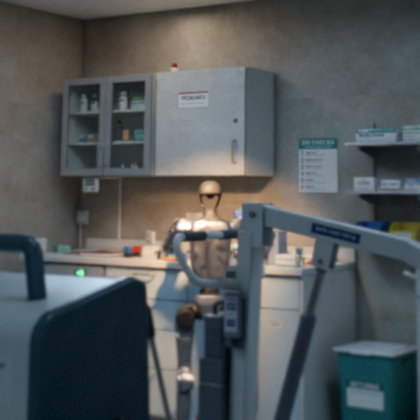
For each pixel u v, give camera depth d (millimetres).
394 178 5236
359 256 5287
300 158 5545
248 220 3039
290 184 5566
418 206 5145
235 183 5761
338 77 5488
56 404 1017
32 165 6061
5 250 1121
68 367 1037
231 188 5772
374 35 5402
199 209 5873
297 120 5593
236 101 5447
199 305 4778
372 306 5212
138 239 6086
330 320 5007
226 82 5498
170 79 5708
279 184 5604
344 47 5491
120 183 6198
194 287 5130
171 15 6165
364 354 4680
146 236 5824
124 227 6156
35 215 6052
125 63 6315
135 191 6145
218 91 5519
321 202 5448
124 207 6175
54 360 1018
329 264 2891
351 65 5454
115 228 6193
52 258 5646
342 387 4781
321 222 2915
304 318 2908
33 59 6133
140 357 1148
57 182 6235
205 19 6022
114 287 1116
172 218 5969
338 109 5463
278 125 5655
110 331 1102
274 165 5636
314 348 4848
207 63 5973
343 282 5158
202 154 5524
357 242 2846
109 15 6388
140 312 1154
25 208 5985
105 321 1096
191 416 5042
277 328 4841
